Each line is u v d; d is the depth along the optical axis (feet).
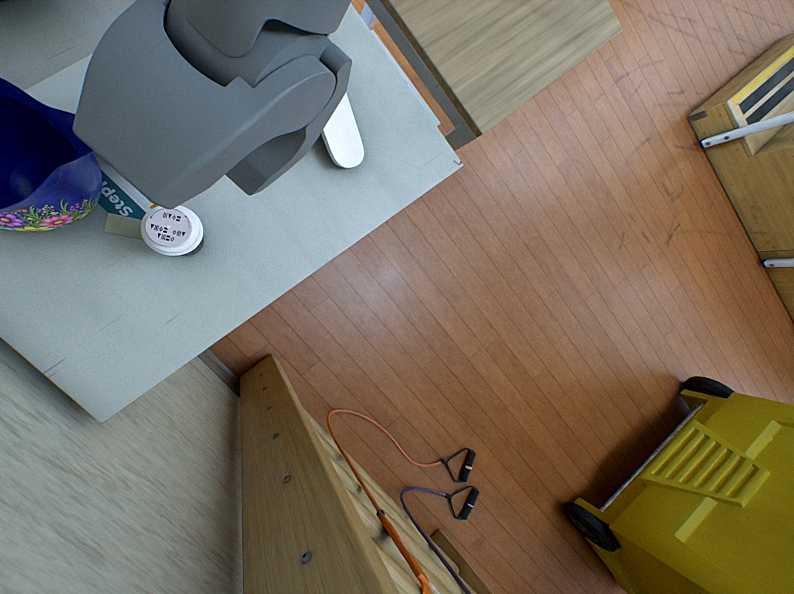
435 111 4.345
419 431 4.397
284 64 0.644
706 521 3.997
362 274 4.135
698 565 3.666
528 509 4.900
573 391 5.072
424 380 4.398
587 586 5.242
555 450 5.007
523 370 4.816
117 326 1.223
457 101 1.855
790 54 5.469
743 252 6.042
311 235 1.403
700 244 5.737
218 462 1.946
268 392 2.730
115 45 0.620
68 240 1.176
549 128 4.834
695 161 5.655
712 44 5.695
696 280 5.732
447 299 4.459
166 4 0.627
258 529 1.357
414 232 4.308
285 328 3.901
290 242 1.381
